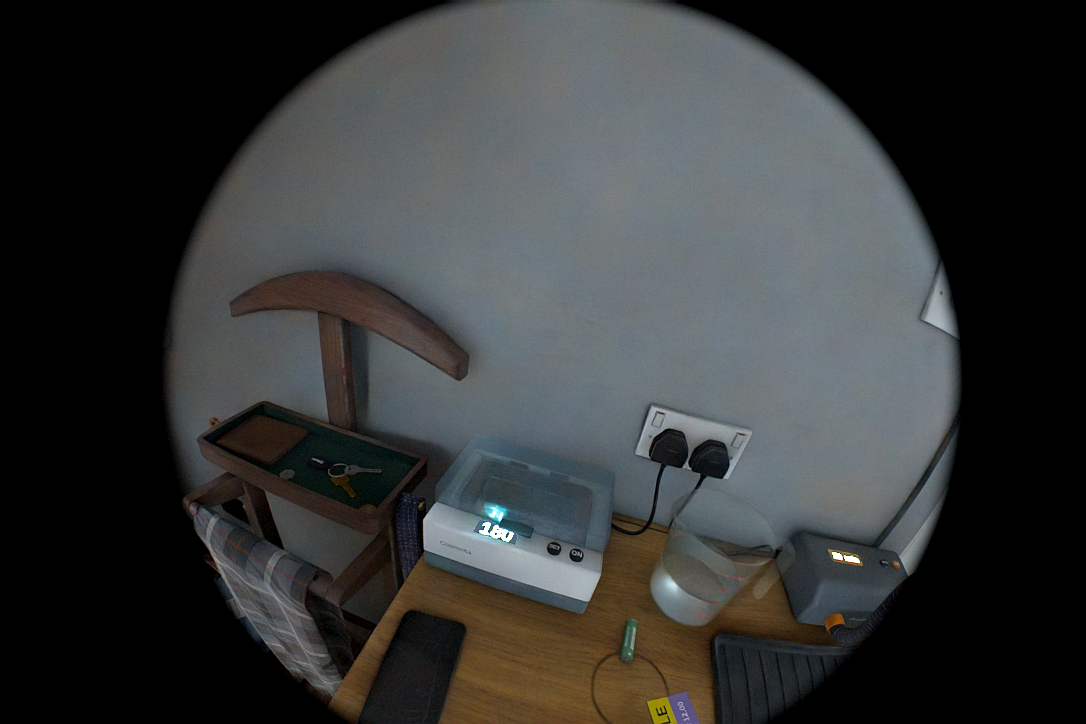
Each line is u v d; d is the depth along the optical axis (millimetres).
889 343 394
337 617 484
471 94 376
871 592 398
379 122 405
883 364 406
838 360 417
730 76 321
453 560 407
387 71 376
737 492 524
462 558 398
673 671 361
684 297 427
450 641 343
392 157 422
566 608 401
